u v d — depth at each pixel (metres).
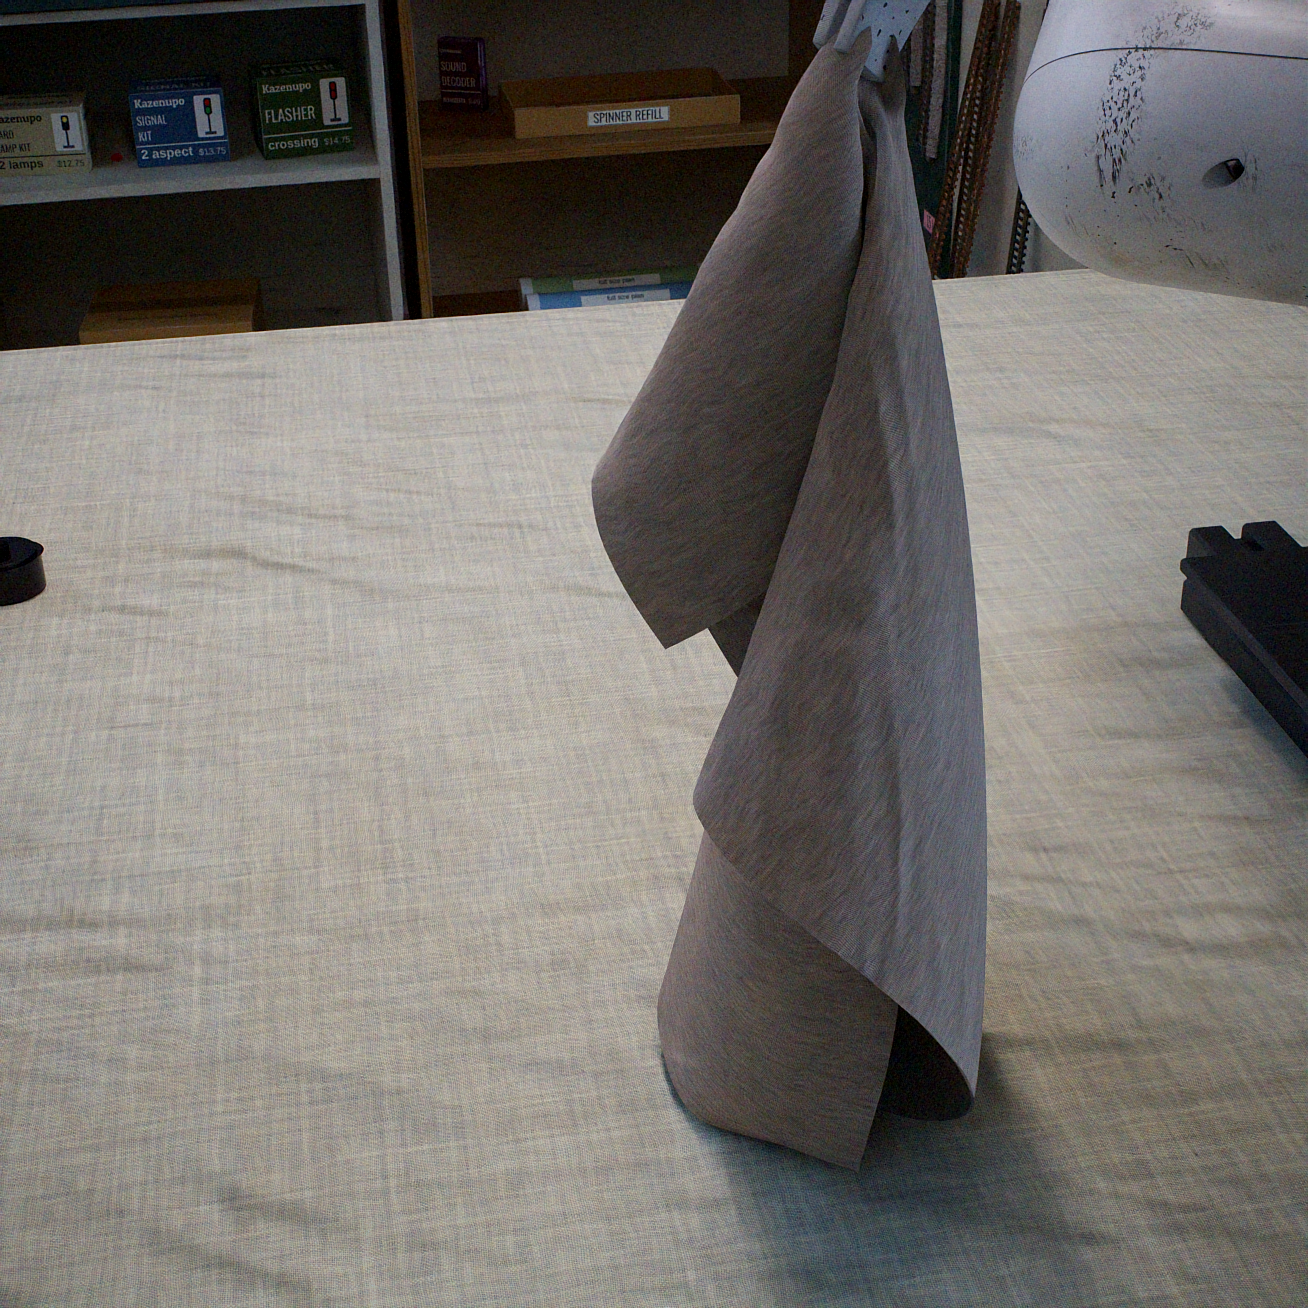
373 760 0.814
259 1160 0.617
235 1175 0.611
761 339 0.488
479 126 3.323
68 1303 0.568
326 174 3.059
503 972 0.694
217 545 0.989
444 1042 0.662
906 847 0.517
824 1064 0.584
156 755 0.821
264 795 0.794
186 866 0.753
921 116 1.935
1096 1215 0.589
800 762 0.505
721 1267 0.575
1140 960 0.692
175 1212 0.598
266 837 0.768
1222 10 0.688
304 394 1.158
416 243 3.237
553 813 0.778
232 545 0.989
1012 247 1.732
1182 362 1.171
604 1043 0.660
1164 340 1.202
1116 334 1.213
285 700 0.857
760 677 0.509
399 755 0.817
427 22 3.423
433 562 0.968
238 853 0.759
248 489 1.046
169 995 0.687
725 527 0.509
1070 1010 0.669
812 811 0.507
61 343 3.479
